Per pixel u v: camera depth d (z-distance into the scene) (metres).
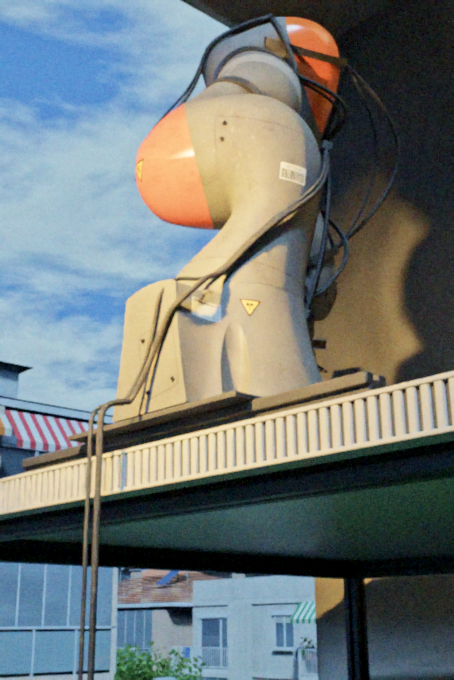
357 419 0.695
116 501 0.985
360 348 2.739
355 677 2.168
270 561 2.020
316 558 2.099
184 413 0.902
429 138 2.694
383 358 2.659
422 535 1.579
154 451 0.875
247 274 0.999
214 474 0.802
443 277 2.547
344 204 2.922
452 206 2.573
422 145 2.710
